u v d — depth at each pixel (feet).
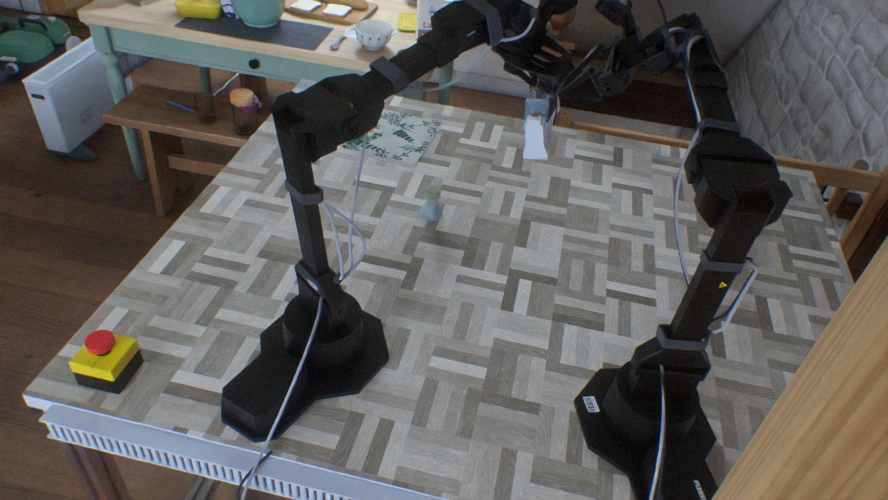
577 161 5.328
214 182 4.714
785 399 0.577
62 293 7.838
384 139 5.326
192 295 3.869
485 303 4.017
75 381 3.358
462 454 3.219
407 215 4.611
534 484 3.130
